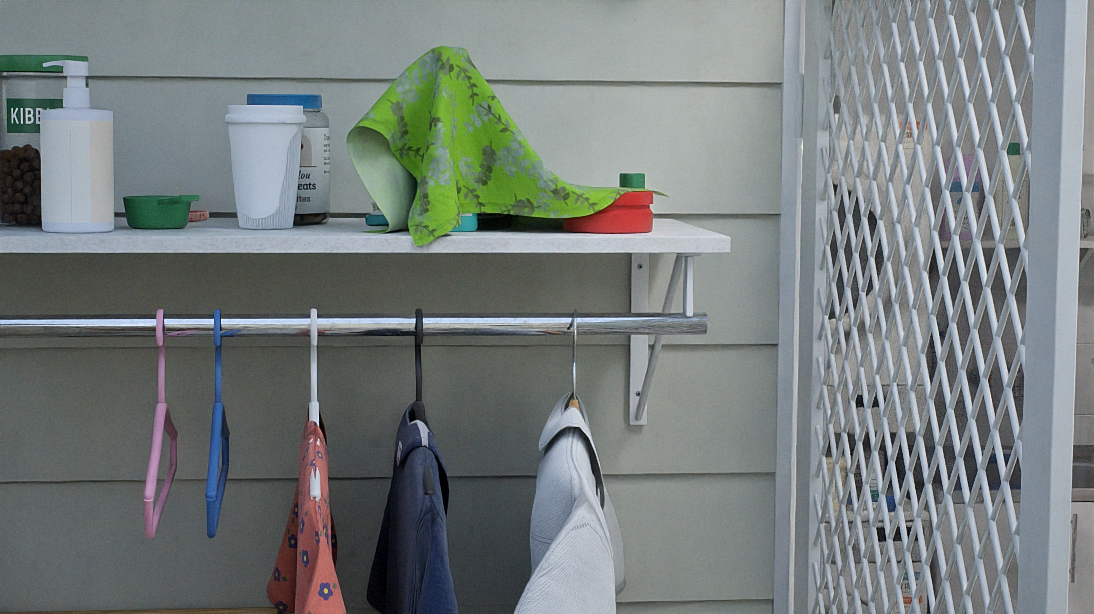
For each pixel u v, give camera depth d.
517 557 2.648
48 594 2.582
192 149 2.554
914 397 2.197
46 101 2.306
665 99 2.619
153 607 2.597
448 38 2.575
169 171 2.551
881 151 2.301
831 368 2.517
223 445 2.449
